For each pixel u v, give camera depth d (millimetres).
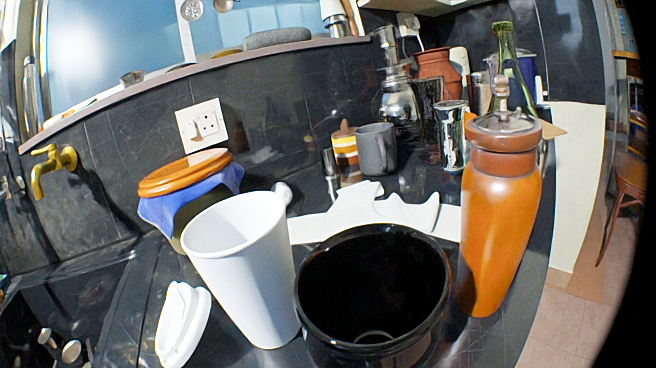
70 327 260
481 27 683
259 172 580
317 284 132
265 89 568
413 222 263
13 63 219
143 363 133
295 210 411
